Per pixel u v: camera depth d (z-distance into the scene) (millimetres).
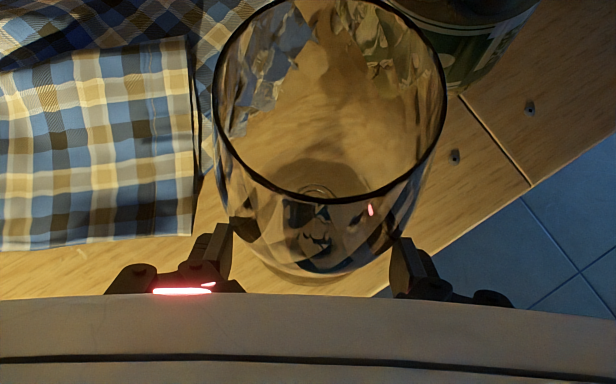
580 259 1217
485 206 319
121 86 322
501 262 1215
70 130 321
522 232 1234
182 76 324
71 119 320
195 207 316
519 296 1194
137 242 313
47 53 334
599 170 1276
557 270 1210
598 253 1221
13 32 321
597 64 346
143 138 321
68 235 305
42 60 336
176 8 353
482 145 330
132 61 323
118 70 322
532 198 1257
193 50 339
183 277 180
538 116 335
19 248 308
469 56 265
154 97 324
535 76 343
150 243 313
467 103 338
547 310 1186
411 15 243
